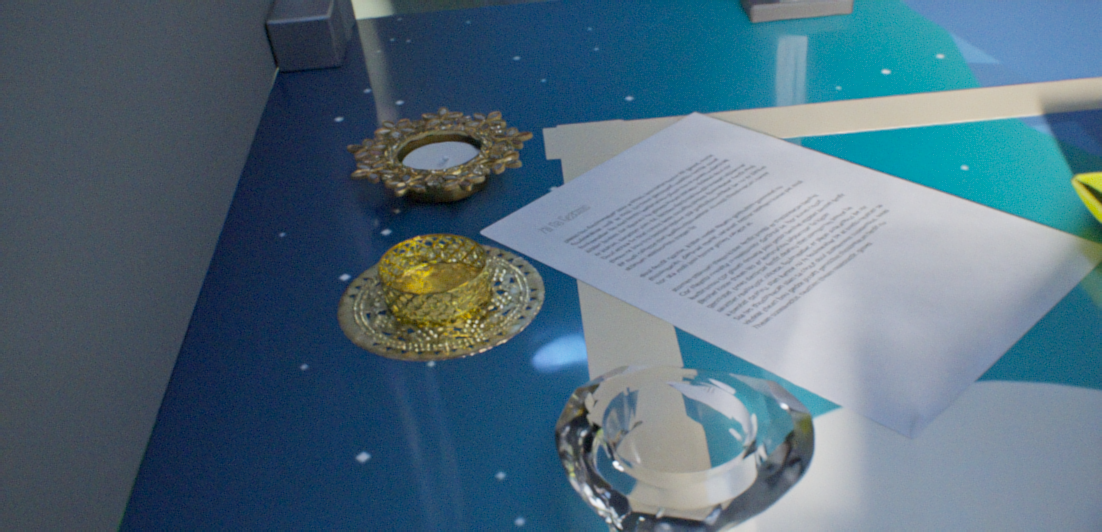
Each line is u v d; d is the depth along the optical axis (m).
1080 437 0.359
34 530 0.302
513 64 0.635
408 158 0.524
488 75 0.625
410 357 0.417
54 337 0.328
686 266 0.454
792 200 0.490
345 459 0.376
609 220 0.487
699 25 0.662
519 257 0.468
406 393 0.402
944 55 0.603
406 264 0.471
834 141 0.533
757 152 0.528
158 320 0.413
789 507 0.343
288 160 0.558
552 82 0.611
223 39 0.546
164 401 0.408
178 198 0.452
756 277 0.444
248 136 0.571
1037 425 0.364
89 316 0.354
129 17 0.421
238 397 0.407
